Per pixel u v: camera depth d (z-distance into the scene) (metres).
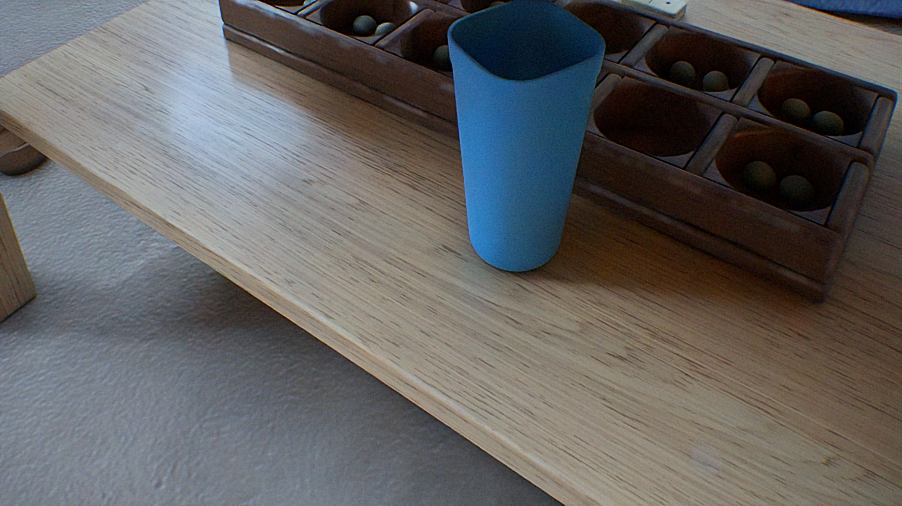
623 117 0.471
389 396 0.544
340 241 0.419
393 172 0.463
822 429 0.326
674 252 0.407
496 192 0.366
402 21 0.565
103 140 0.494
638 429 0.328
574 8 0.545
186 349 0.580
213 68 0.558
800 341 0.361
